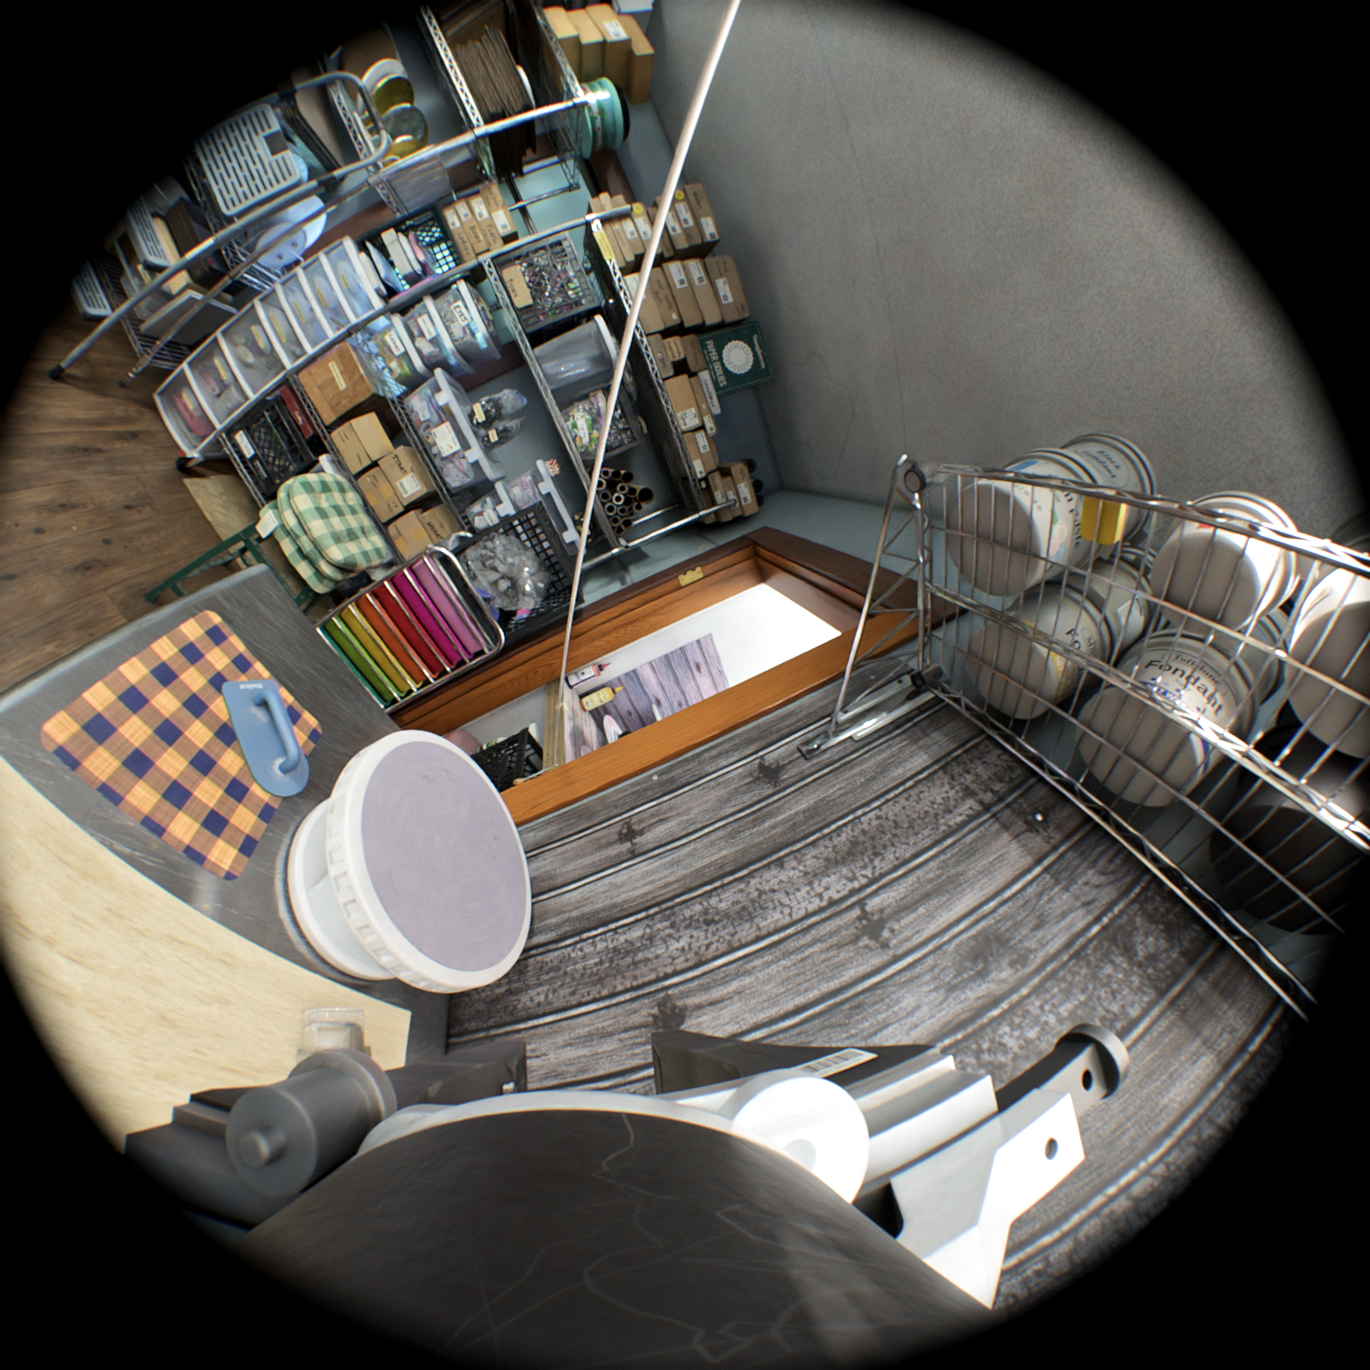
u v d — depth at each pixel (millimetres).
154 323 537
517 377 1432
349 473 1089
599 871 552
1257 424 232
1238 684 199
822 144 569
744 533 1568
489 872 446
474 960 338
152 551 708
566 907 519
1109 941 234
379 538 1099
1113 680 263
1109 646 350
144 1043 109
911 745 522
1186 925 197
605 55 512
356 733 507
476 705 1466
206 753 267
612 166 989
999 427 725
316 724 434
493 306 1212
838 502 1507
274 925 264
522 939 436
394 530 1247
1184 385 312
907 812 448
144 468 683
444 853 385
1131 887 254
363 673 1104
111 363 513
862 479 1355
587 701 1551
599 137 725
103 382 499
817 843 468
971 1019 252
